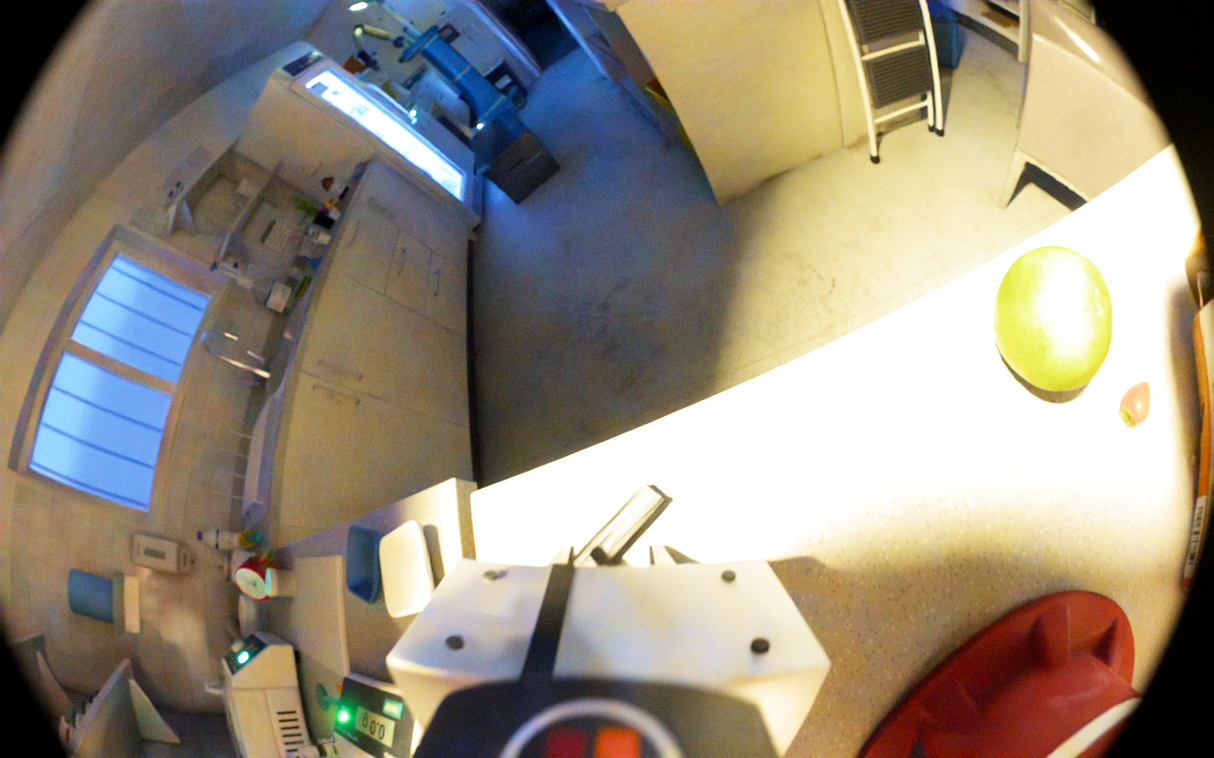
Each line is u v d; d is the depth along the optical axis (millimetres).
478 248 2301
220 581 802
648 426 229
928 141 861
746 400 199
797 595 151
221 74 1039
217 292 1227
